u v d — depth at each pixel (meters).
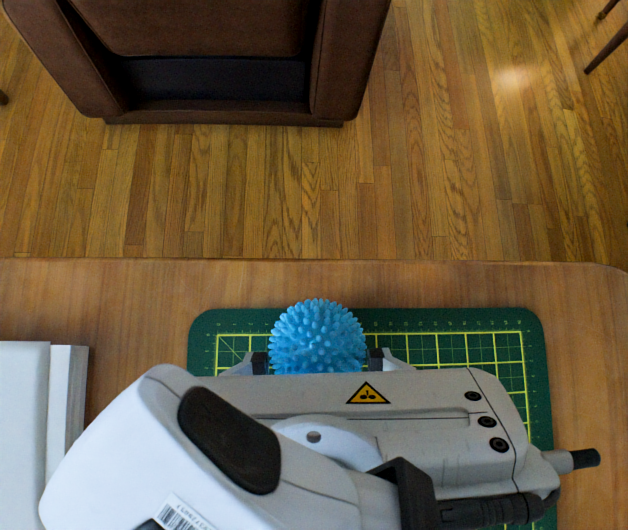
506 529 0.279
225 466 0.084
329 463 0.106
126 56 0.940
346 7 0.725
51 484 0.094
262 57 0.970
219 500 0.081
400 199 1.171
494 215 1.187
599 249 1.195
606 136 1.310
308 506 0.089
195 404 0.094
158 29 0.759
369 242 1.130
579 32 1.433
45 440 0.247
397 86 1.270
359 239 1.130
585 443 0.303
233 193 1.130
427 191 1.186
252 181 1.144
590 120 1.320
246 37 0.795
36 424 0.249
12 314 0.288
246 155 1.162
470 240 1.160
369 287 0.319
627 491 0.295
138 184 1.111
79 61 0.826
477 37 1.361
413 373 0.208
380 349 0.257
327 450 0.153
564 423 0.306
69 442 0.255
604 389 0.315
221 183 1.134
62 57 0.806
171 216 1.097
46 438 0.248
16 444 0.244
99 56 0.859
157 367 0.097
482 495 0.142
